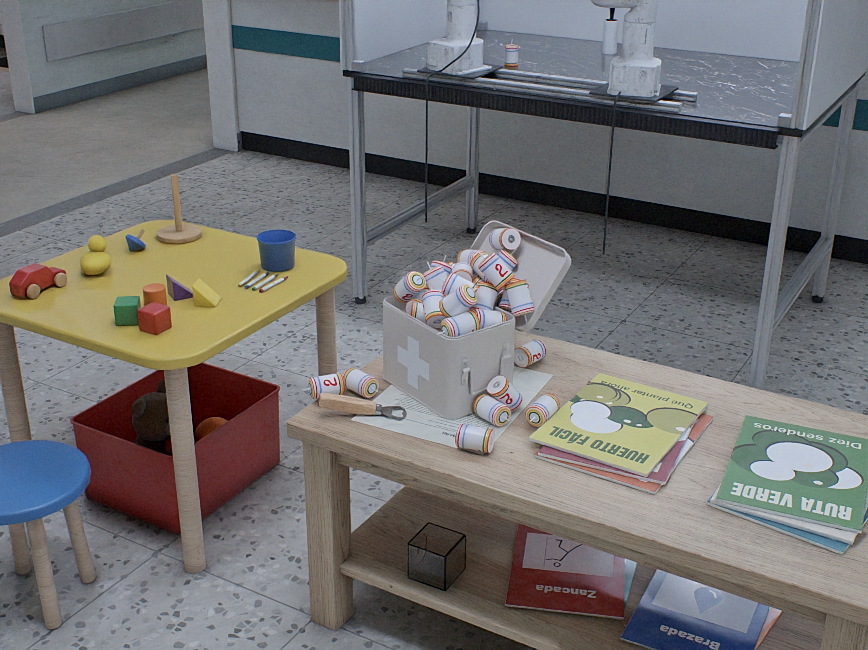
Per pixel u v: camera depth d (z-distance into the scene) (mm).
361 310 3445
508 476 1775
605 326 3347
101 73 5997
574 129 4190
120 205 4352
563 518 1693
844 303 3515
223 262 2449
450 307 1899
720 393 2033
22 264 3778
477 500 1822
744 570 1561
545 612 1932
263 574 2249
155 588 2206
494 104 2958
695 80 3089
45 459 2113
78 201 4392
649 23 2766
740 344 3238
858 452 1813
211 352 2068
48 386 2978
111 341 2080
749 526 1654
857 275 3729
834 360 3147
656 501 1712
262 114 4934
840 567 1565
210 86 4988
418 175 4639
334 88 4685
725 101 2864
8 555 2301
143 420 2400
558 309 3460
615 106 2760
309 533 2031
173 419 2104
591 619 1916
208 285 2329
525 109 2918
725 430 1911
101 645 2054
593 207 4279
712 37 3430
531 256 2045
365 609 2152
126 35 6072
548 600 1949
